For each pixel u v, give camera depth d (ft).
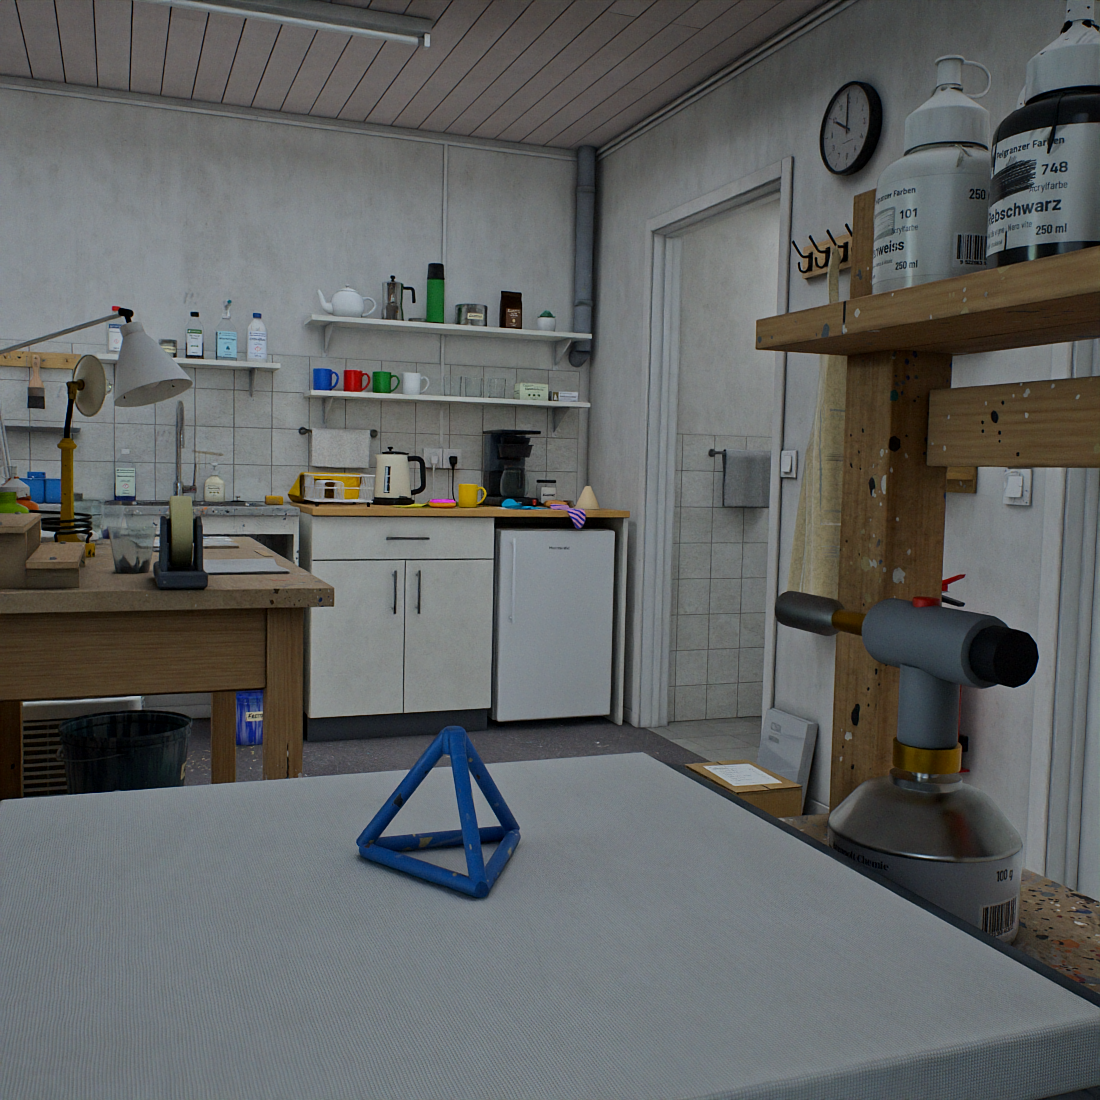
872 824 1.754
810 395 11.756
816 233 11.649
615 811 1.589
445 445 16.518
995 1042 0.971
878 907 1.258
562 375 17.087
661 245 15.197
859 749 2.284
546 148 16.762
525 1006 1.008
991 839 1.715
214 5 11.345
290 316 15.623
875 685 2.235
